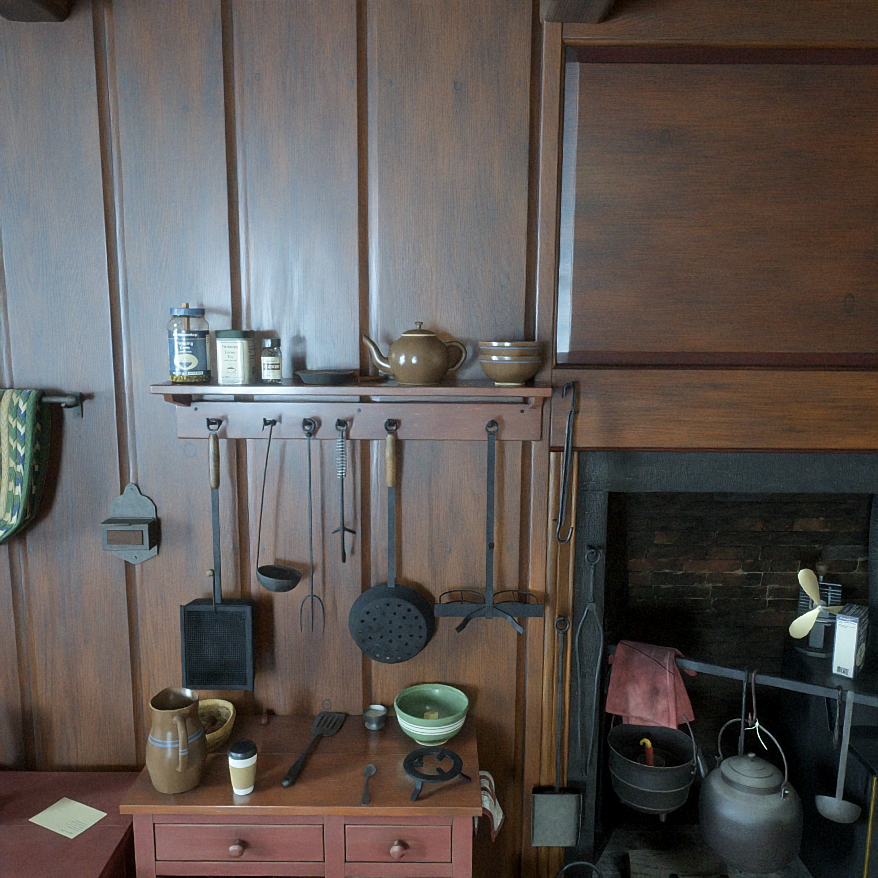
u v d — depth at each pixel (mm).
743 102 1874
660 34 1841
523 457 2023
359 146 1902
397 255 1940
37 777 2078
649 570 2664
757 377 1968
